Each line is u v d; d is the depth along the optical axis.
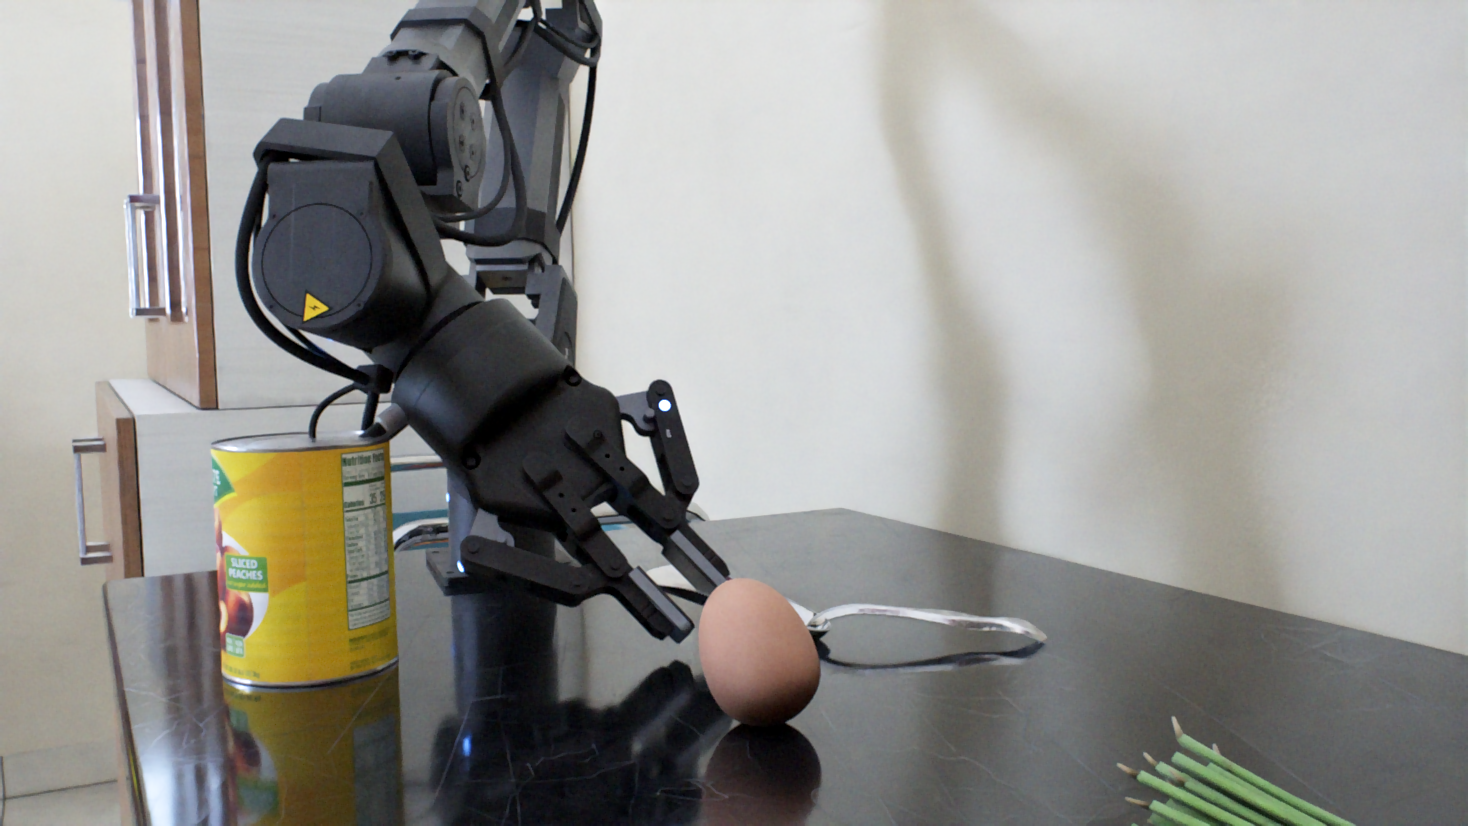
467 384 0.569
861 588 0.713
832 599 0.687
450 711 0.503
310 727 0.486
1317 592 0.632
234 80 1.332
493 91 0.690
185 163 1.322
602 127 1.418
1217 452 0.683
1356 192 0.601
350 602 0.548
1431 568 0.578
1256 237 0.653
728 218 1.164
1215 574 0.688
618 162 1.383
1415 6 0.570
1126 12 0.723
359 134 0.543
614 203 1.399
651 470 1.348
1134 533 0.739
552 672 0.556
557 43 0.791
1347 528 0.615
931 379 0.905
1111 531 0.756
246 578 0.538
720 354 1.193
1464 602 0.565
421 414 0.580
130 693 0.534
